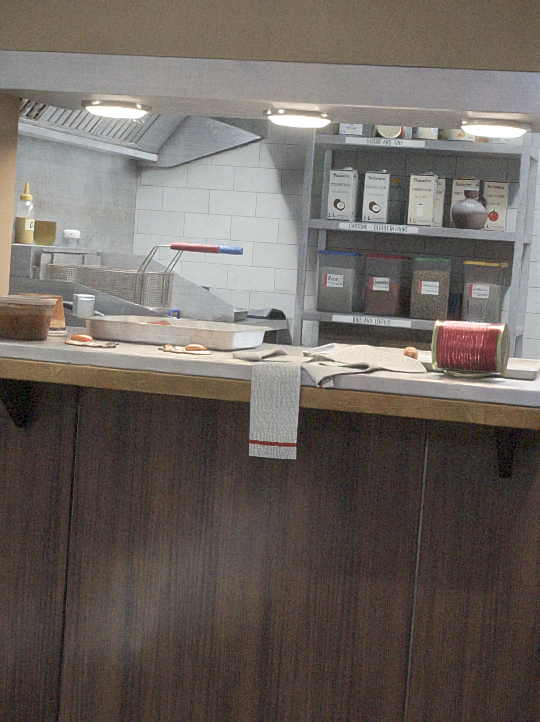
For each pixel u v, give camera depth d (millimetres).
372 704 2794
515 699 2730
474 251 6221
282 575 2824
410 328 5938
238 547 2842
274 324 6209
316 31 2777
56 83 2861
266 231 6429
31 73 2872
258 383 2619
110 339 2965
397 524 2767
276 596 2829
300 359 2697
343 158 6335
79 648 2929
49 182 5664
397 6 2739
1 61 2886
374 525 2778
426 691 2768
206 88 2791
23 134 5368
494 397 2528
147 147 6370
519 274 5824
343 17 2764
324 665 2813
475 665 2744
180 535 2869
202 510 2856
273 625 2833
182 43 2839
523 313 6140
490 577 2731
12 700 2968
